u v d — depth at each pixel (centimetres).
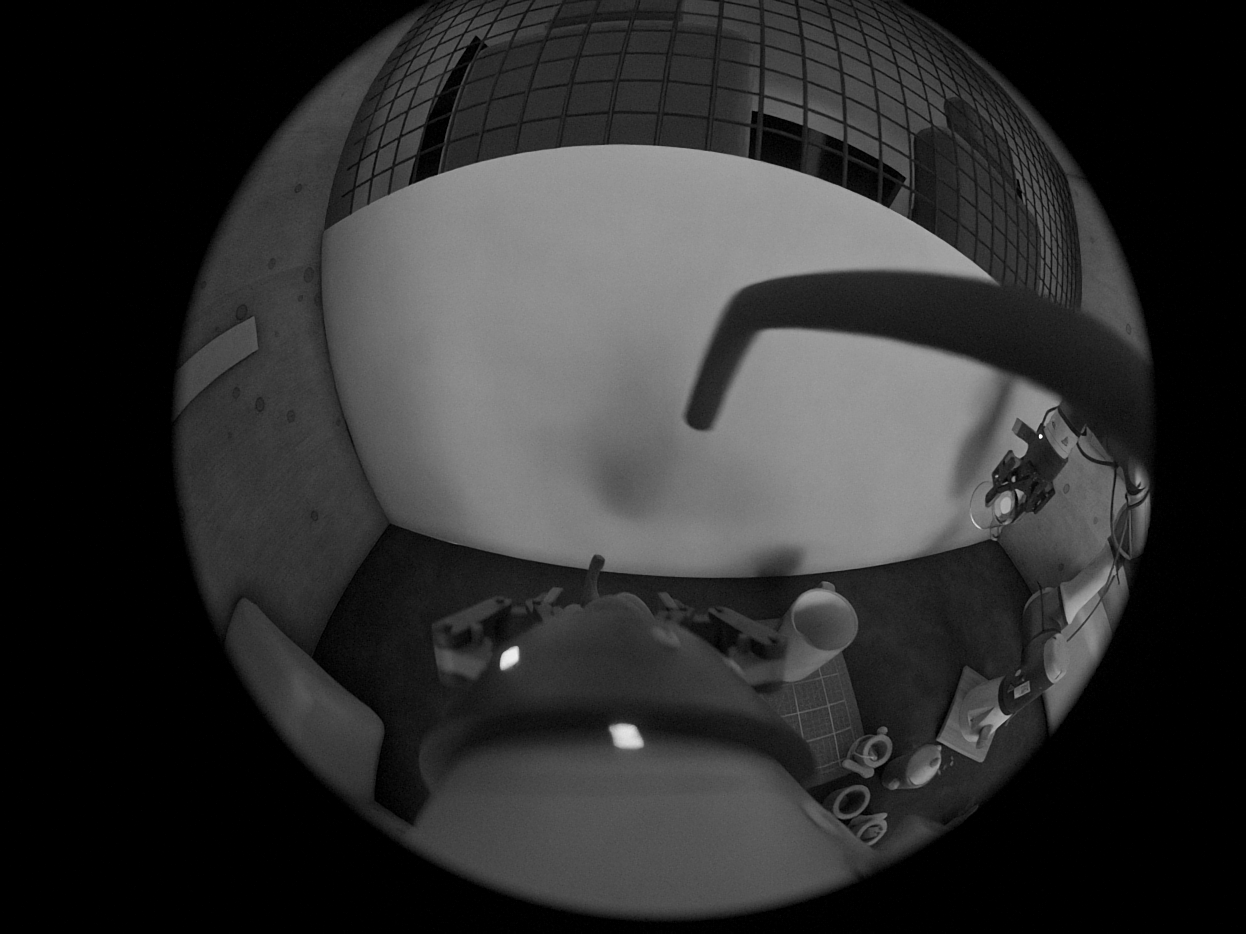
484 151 25.0
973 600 37.8
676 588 47.4
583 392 33.0
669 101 23.2
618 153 20.7
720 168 21.5
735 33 14.9
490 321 28.7
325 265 21.1
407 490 41.4
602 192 22.8
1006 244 19.6
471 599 38.7
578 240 25.1
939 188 26.4
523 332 29.5
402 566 39.4
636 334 30.0
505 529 44.4
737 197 23.0
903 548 49.1
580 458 37.3
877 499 41.4
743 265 26.4
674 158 21.1
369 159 20.5
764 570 49.0
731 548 45.6
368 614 28.3
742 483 39.1
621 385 32.7
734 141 26.7
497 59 14.9
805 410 33.9
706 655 5.4
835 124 64.3
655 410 34.1
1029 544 38.7
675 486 39.3
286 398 20.0
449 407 33.7
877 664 32.1
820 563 48.9
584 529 43.6
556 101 22.2
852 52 21.0
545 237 24.8
